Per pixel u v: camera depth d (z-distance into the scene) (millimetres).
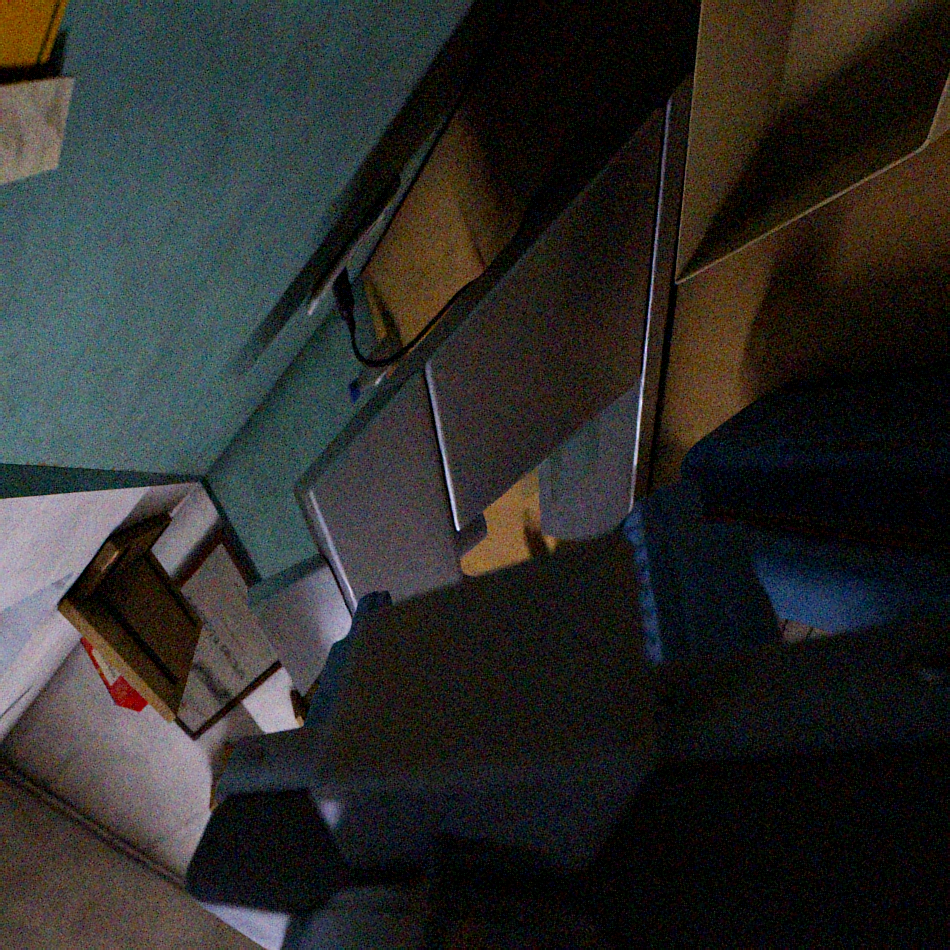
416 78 245
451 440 352
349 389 749
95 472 247
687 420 332
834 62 195
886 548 197
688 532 72
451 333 307
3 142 71
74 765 1552
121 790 1668
